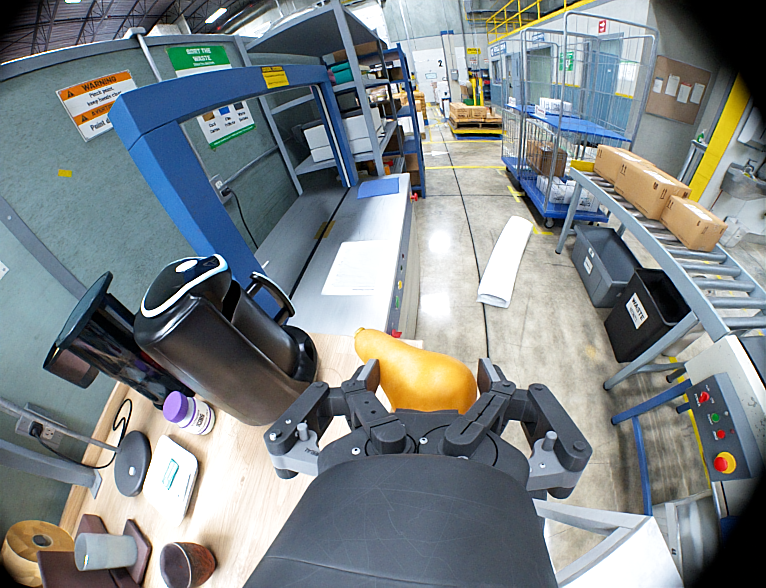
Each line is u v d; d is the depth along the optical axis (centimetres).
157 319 17.1
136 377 29.5
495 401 8.9
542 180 164.5
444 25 611.7
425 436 8.4
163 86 21.6
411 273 106.1
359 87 82.7
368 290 63.8
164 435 34.8
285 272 79.3
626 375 63.8
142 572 14.2
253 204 105.4
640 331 65.5
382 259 70.6
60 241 29.7
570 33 71.0
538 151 181.2
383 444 7.5
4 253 16.3
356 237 81.9
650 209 54.9
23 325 21.1
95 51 20.7
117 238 46.3
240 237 46.2
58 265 29.7
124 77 32.6
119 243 47.1
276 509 24.0
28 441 17.0
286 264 82.4
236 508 24.4
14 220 17.4
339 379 36.4
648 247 52.7
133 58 32.2
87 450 29.6
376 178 114.8
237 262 45.8
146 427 36.7
